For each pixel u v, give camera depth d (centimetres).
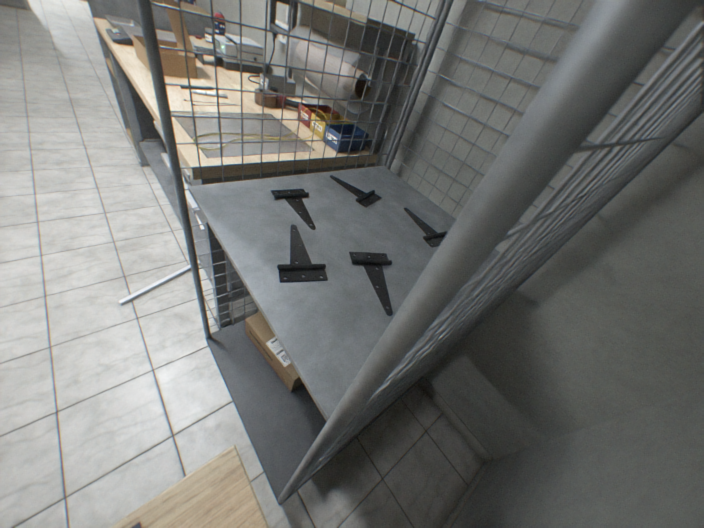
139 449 98.2
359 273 62.7
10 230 147.0
